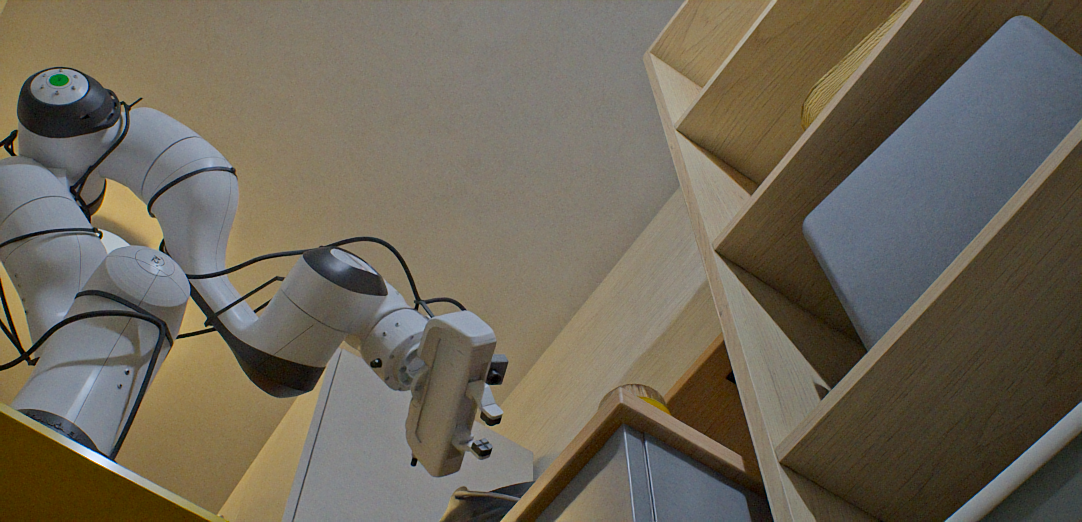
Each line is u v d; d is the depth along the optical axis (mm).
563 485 908
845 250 962
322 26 2361
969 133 908
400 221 2583
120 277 1061
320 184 2540
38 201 1183
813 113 1226
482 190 2543
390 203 2561
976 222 831
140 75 2415
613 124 2463
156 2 2334
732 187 1420
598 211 2565
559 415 2431
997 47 946
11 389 2831
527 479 2305
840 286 940
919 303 783
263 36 2372
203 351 2763
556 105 2443
